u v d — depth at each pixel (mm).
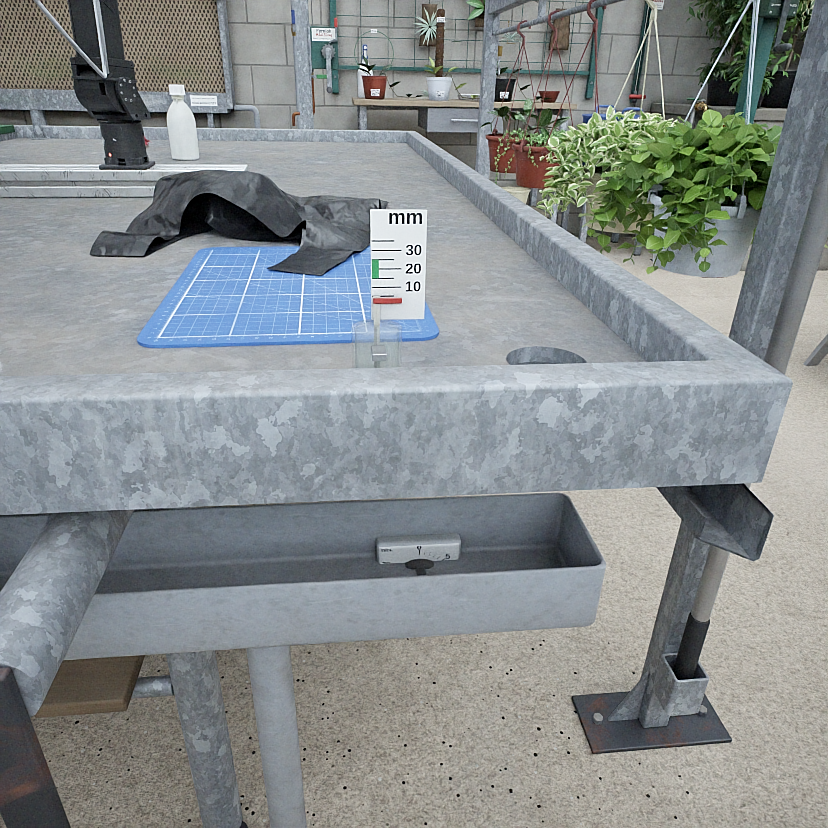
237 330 482
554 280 632
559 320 525
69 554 349
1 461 320
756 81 3012
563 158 1018
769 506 1551
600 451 354
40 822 322
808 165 625
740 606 1249
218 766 741
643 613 1228
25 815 318
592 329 507
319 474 343
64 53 3428
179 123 1431
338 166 1428
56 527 365
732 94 3515
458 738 986
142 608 448
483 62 1945
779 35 2845
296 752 597
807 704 1053
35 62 3428
